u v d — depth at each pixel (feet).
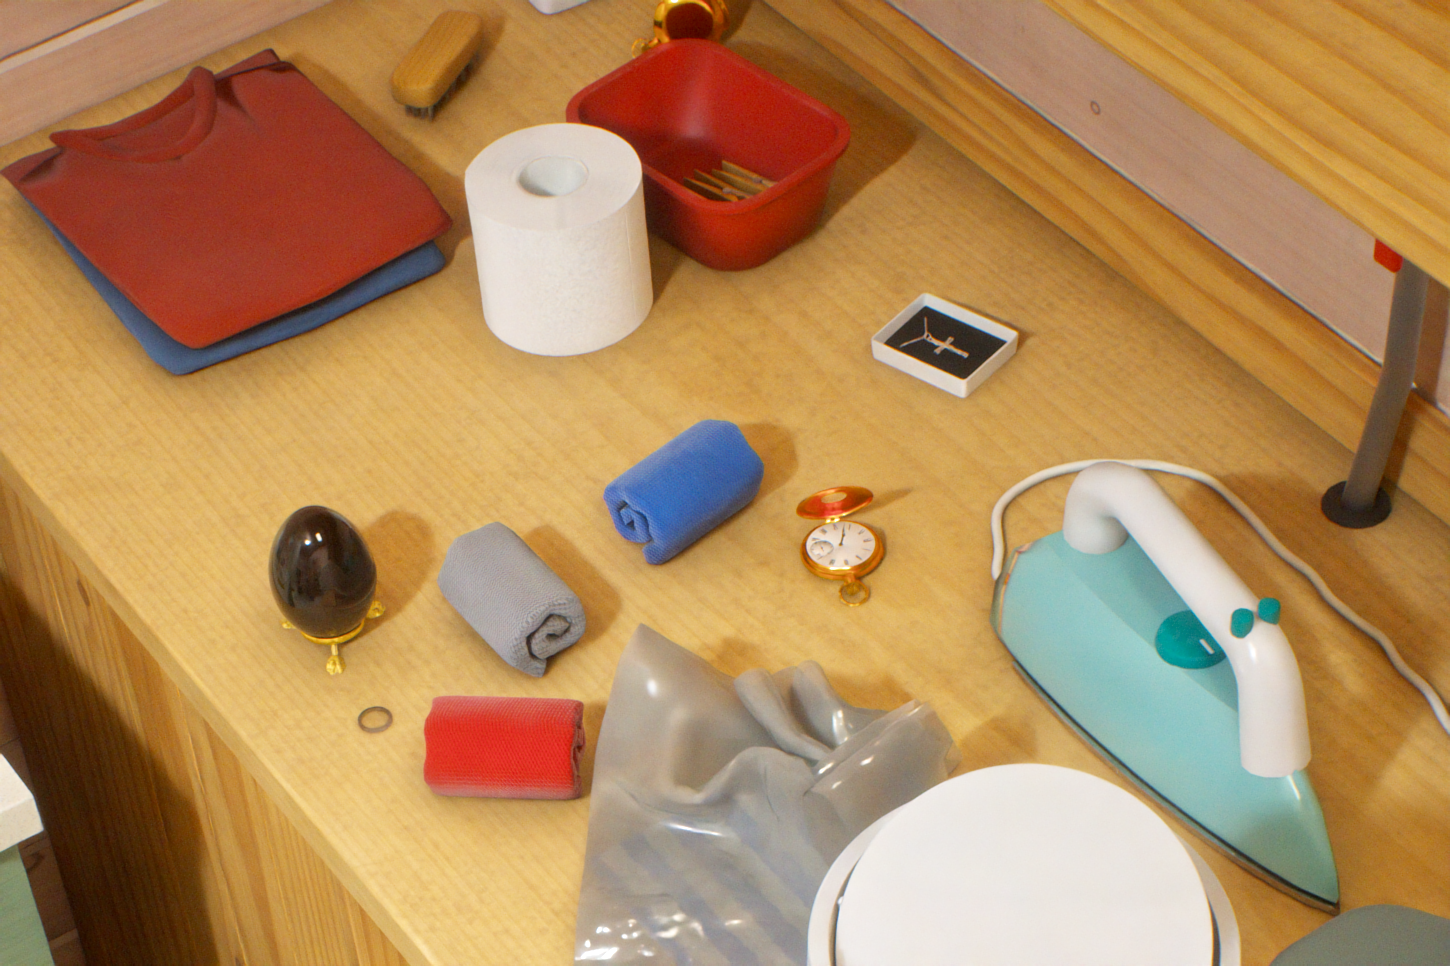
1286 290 6.752
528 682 6.508
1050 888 4.861
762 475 6.687
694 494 6.598
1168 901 4.819
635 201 6.971
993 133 7.295
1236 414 6.801
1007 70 7.240
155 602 6.769
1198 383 6.874
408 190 7.325
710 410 6.978
